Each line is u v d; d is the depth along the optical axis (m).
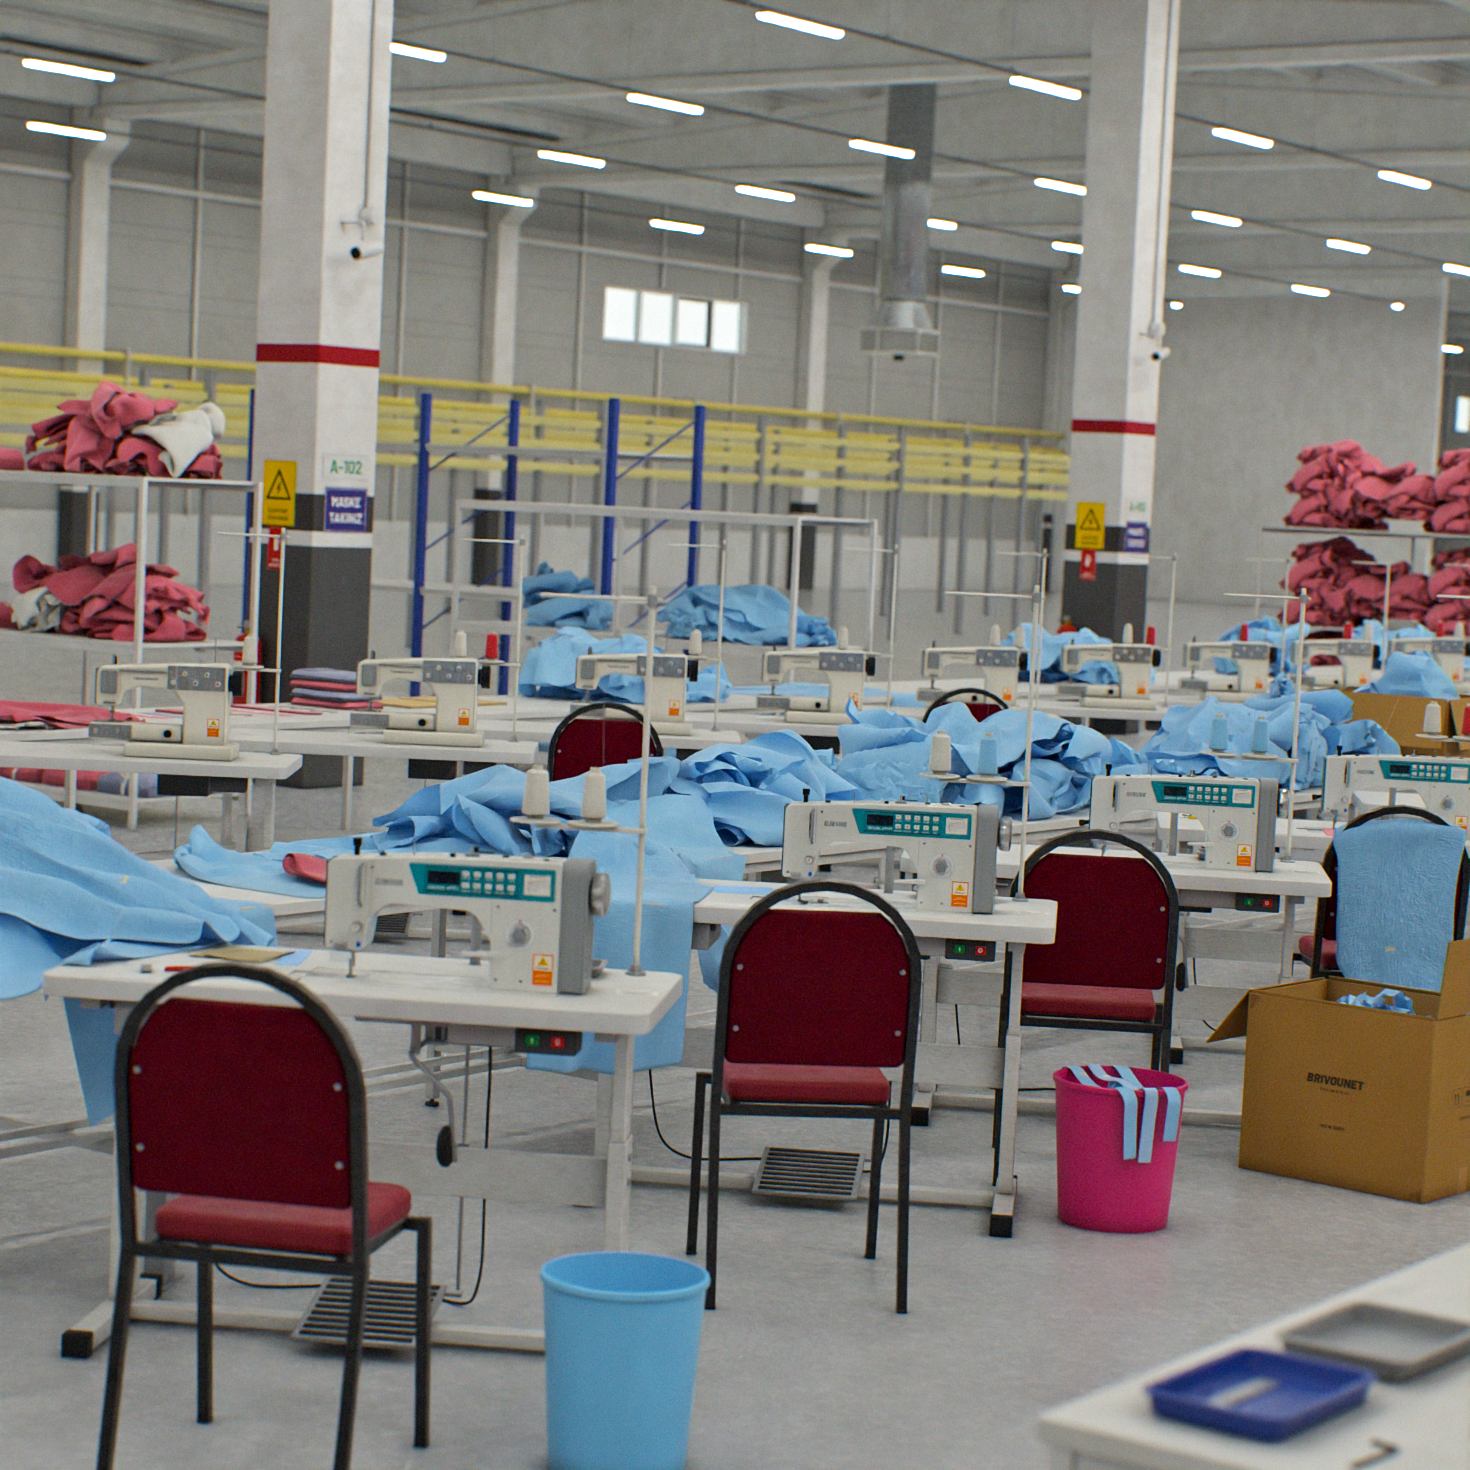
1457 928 9.339
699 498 21.856
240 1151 5.328
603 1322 5.527
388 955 6.619
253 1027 5.266
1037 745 10.637
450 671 11.900
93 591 15.482
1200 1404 3.311
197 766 10.704
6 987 6.471
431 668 11.893
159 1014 5.297
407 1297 6.491
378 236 17.780
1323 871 9.046
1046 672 18.152
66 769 10.693
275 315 17.668
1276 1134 8.503
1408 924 9.265
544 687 14.953
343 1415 5.304
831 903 7.813
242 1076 5.293
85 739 11.843
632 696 14.615
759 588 18.675
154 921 6.609
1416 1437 3.328
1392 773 10.171
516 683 12.220
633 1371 5.539
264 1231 5.394
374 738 12.086
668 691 12.957
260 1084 5.289
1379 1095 8.298
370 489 17.899
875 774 10.033
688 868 8.531
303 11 17.468
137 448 15.411
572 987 6.216
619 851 8.094
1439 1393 3.501
